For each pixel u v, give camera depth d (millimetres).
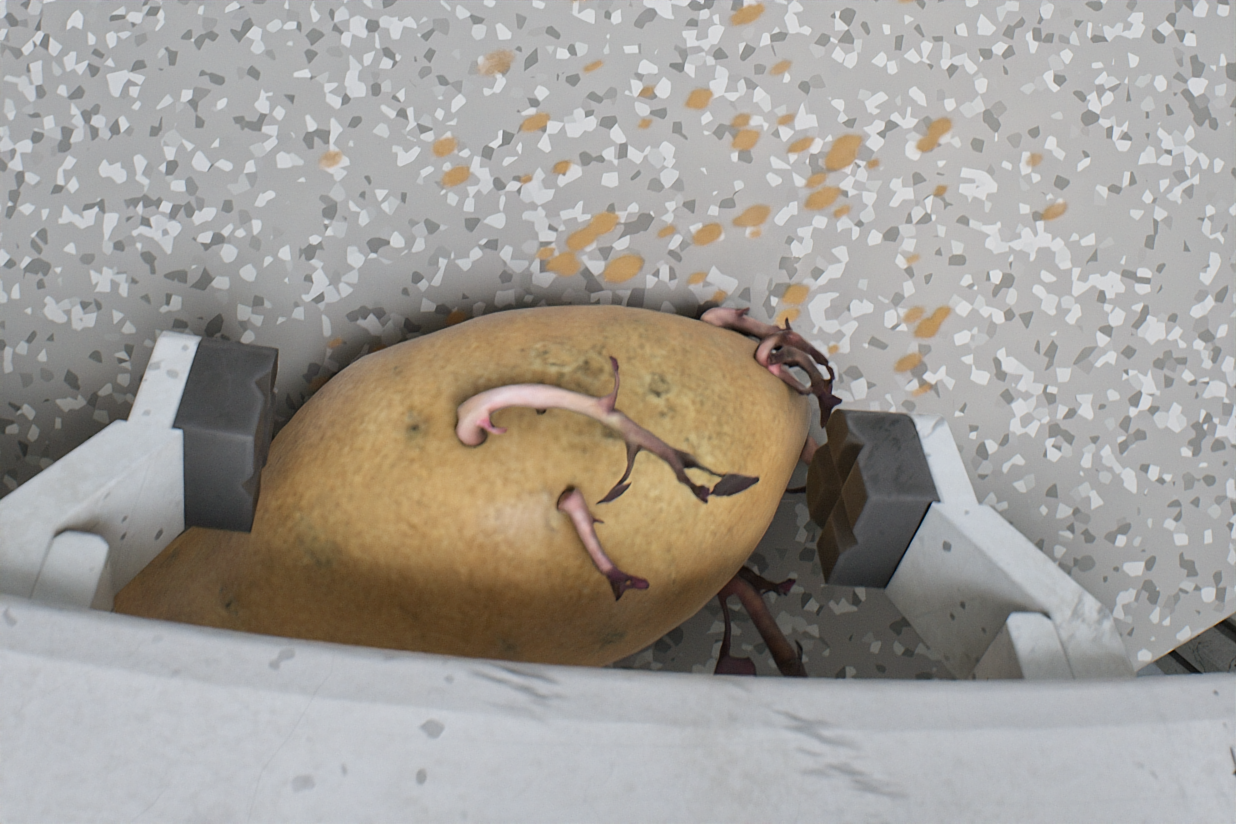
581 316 162
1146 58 190
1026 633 120
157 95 193
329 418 149
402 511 136
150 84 194
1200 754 99
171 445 128
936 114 190
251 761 88
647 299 188
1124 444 183
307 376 187
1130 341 185
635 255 189
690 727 98
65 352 189
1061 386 184
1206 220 187
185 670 95
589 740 95
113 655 94
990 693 105
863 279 187
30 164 193
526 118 192
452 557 134
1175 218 187
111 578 115
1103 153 189
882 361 186
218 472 133
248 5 195
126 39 195
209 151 192
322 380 187
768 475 152
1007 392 184
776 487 154
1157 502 181
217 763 88
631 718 98
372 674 98
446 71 193
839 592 181
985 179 189
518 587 134
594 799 90
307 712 93
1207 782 96
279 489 143
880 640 180
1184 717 103
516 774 91
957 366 185
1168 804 94
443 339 157
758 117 191
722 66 192
